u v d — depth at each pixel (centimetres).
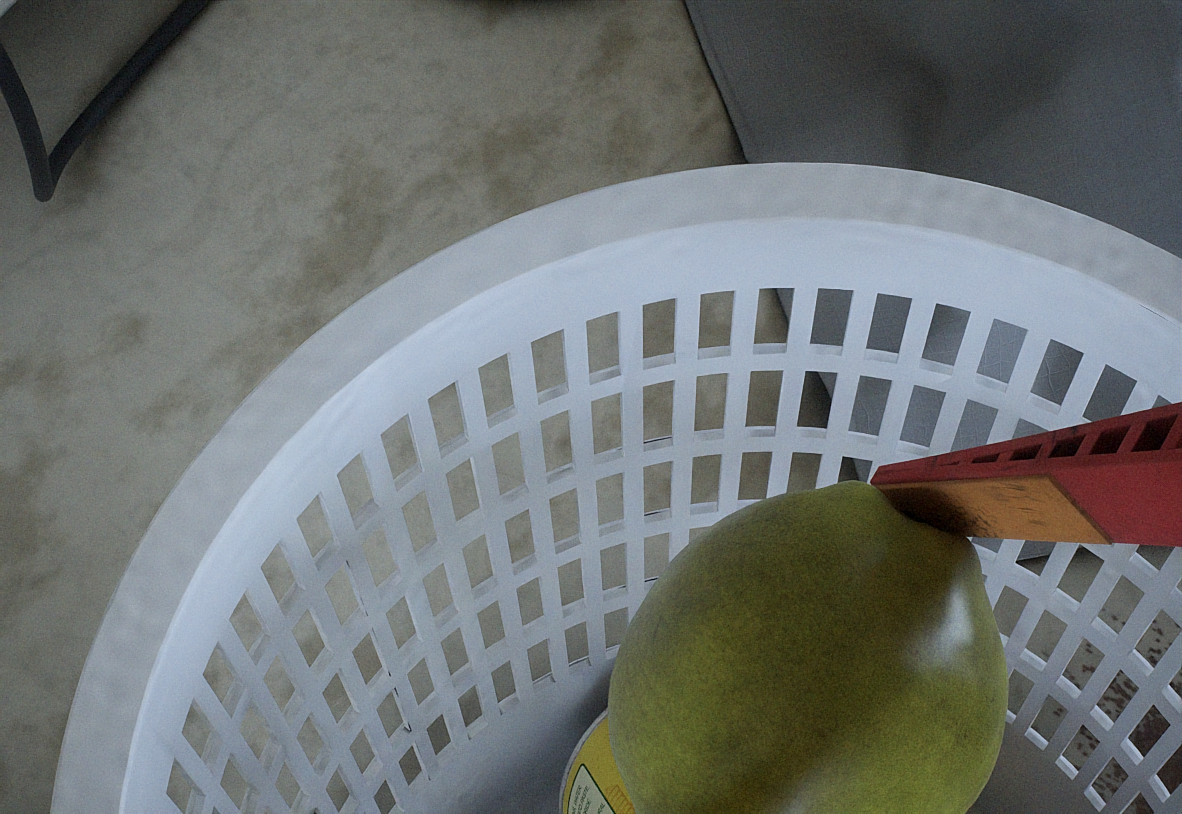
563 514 85.8
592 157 90.7
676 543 72.3
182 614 56.1
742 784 46.5
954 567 48.0
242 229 89.6
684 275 61.0
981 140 89.2
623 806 74.2
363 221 89.7
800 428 68.0
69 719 55.0
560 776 81.9
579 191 90.3
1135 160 87.7
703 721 46.5
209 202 89.9
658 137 91.1
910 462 49.7
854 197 59.8
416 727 72.8
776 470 69.3
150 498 85.9
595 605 74.1
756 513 48.3
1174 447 44.1
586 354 62.8
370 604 65.6
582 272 59.8
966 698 47.4
